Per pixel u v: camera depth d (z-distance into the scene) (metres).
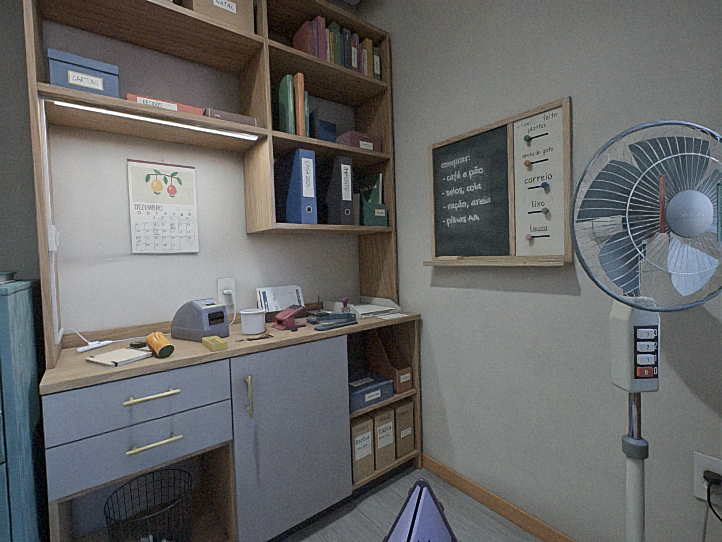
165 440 0.982
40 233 0.965
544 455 1.261
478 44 1.393
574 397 1.172
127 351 1.093
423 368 1.713
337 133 1.920
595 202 0.733
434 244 1.601
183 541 1.199
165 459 1.018
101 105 1.070
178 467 1.431
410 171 1.720
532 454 1.296
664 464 0.991
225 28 1.269
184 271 1.460
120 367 0.973
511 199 1.298
